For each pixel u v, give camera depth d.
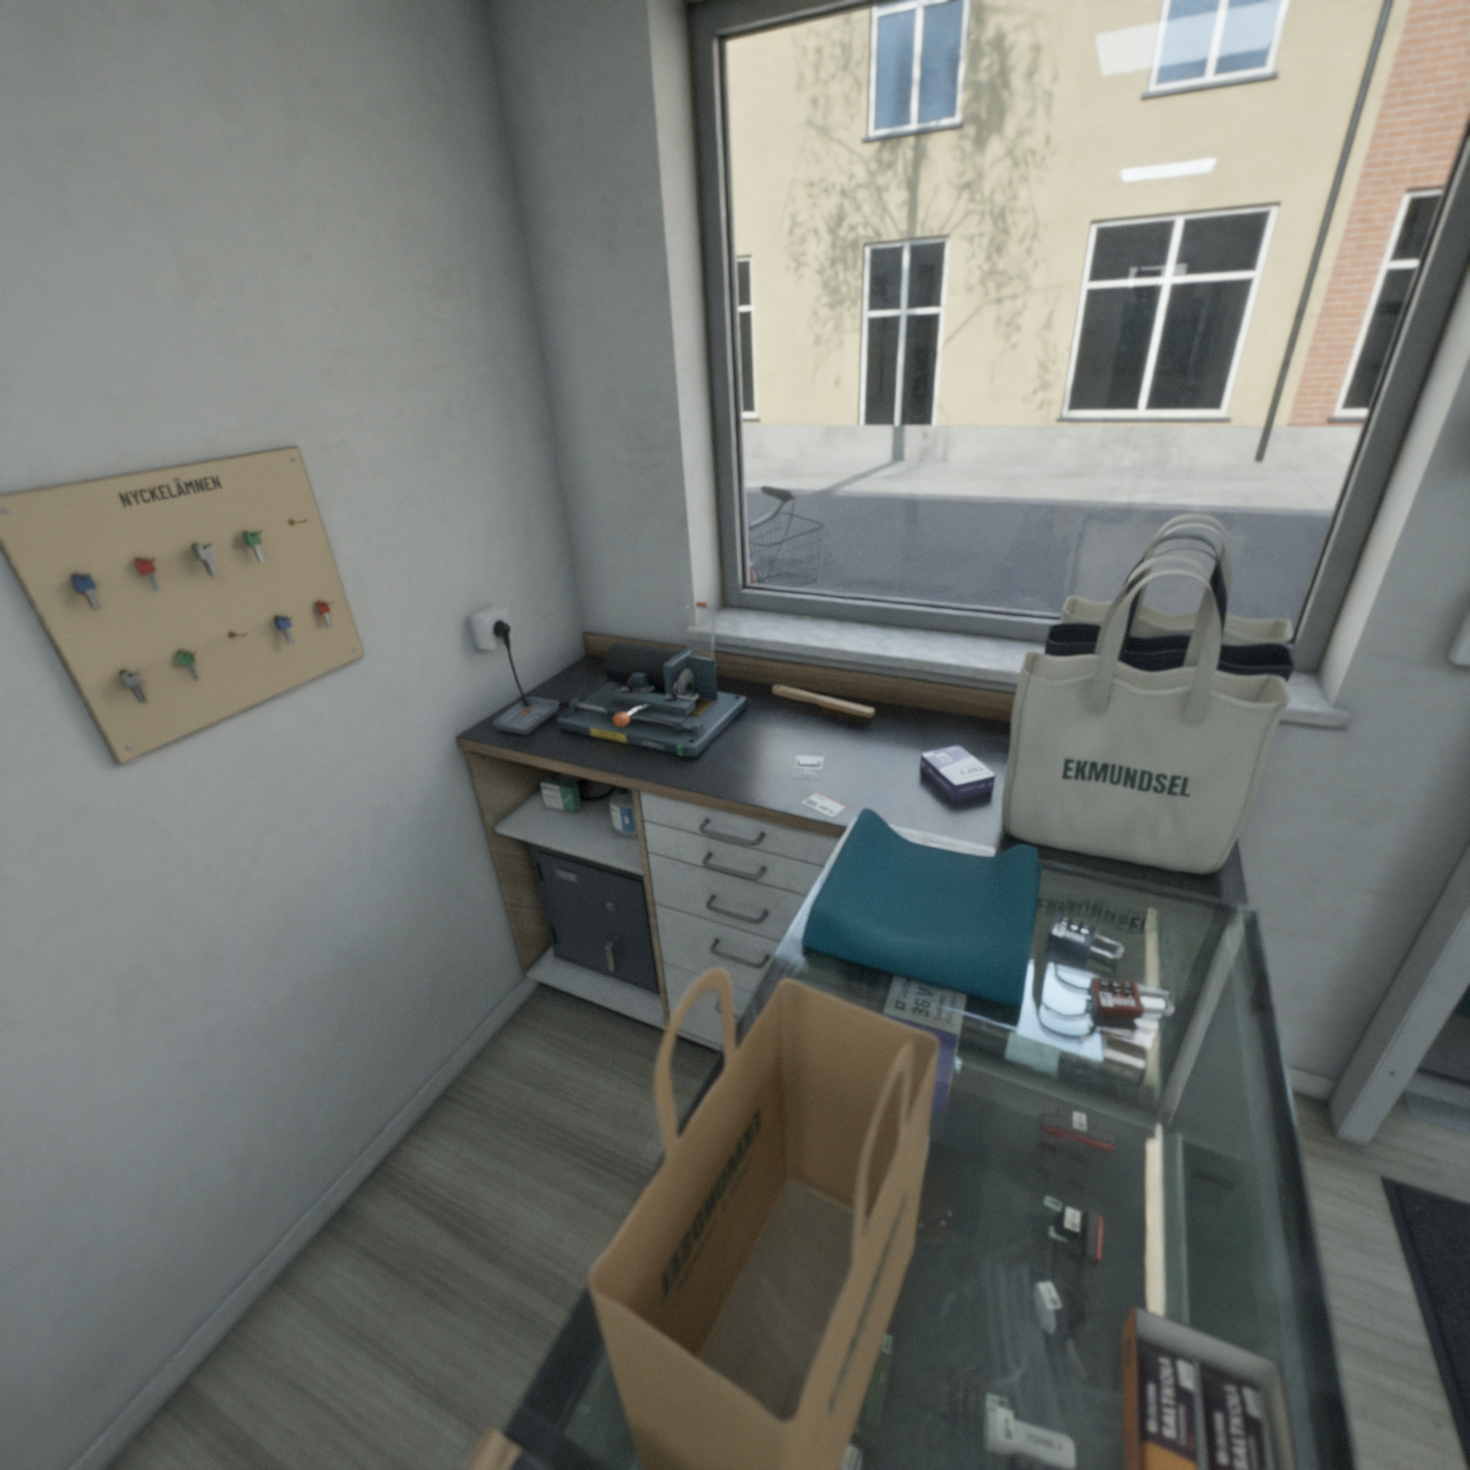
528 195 1.642
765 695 1.883
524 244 1.698
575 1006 2.171
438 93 1.440
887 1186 0.496
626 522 1.926
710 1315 0.652
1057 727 1.181
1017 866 1.142
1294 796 1.523
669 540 1.894
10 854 1.048
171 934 1.265
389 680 1.576
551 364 1.809
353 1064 1.670
